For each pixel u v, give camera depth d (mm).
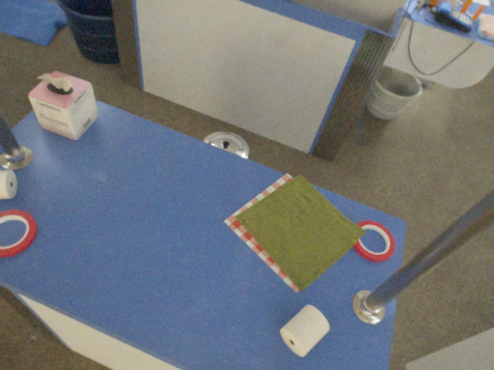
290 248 944
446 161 2560
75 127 1020
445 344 1799
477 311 1926
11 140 921
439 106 2920
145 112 2426
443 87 3083
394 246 980
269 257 922
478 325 1881
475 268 2080
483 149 2691
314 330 768
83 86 1008
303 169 2331
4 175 875
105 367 1536
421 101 2925
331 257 945
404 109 2834
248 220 975
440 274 2025
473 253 2138
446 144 2665
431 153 2586
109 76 2580
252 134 2447
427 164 2516
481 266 2094
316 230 987
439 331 1833
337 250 960
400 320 1838
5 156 952
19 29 2697
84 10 2690
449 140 2696
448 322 1868
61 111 968
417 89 2598
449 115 2870
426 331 1824
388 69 2690
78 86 1005
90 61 2645
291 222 990
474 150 2670
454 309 1915
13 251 828
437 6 1998
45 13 2780
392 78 2735
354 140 2553
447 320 1873
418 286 1963
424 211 2270
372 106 2686
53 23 2709
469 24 1869
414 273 689
